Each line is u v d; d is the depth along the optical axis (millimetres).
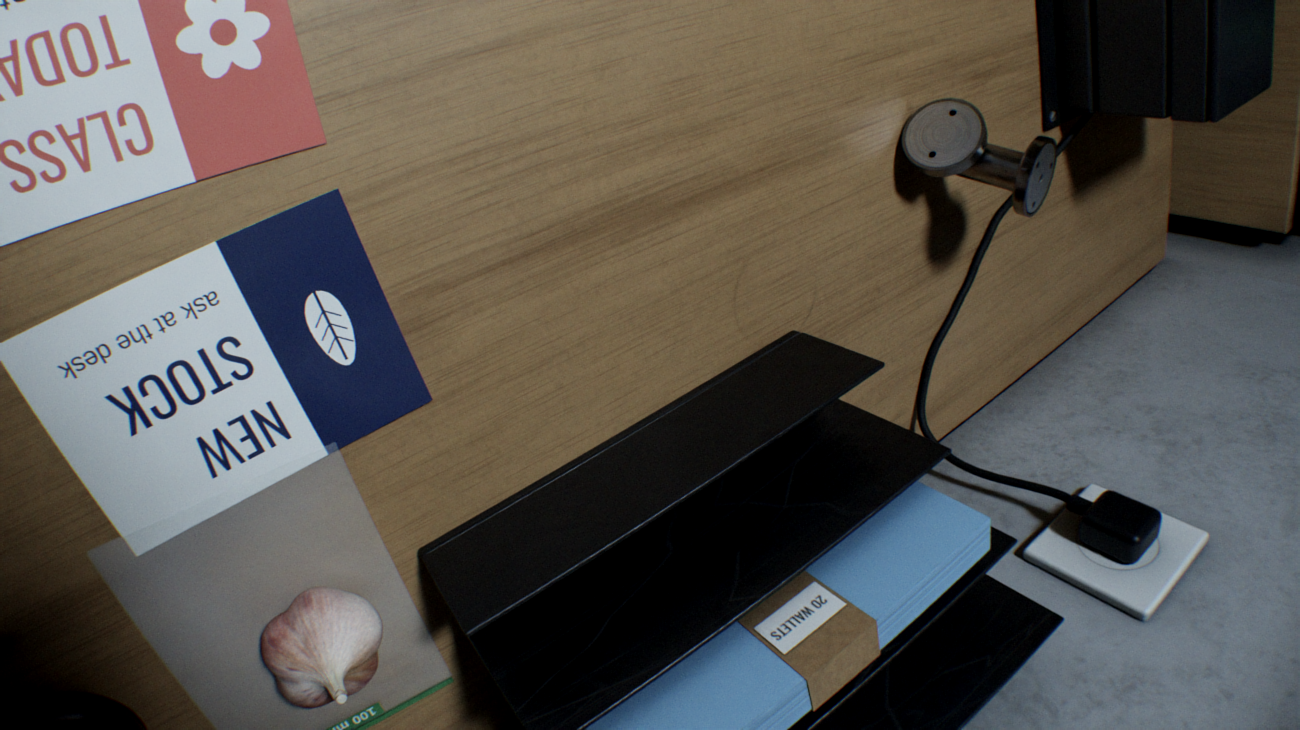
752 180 379
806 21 369
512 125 303
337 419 295
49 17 202
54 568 247
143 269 242
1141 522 380
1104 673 339
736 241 385
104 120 221
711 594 314
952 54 437
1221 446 453
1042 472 484
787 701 272
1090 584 382
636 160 339
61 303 229
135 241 238
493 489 347
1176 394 515
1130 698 322
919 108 425
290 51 248
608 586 335
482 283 316
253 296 265
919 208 458
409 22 268
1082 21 466
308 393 286
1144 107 456
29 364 226
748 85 361
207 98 237
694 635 297
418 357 309
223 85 239
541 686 292
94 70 214
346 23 256
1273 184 650
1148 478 449
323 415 292
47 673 254
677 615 309
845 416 401
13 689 247
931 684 325
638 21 320
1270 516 389
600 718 274
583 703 279
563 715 276
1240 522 393
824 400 353
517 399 341
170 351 253
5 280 216
